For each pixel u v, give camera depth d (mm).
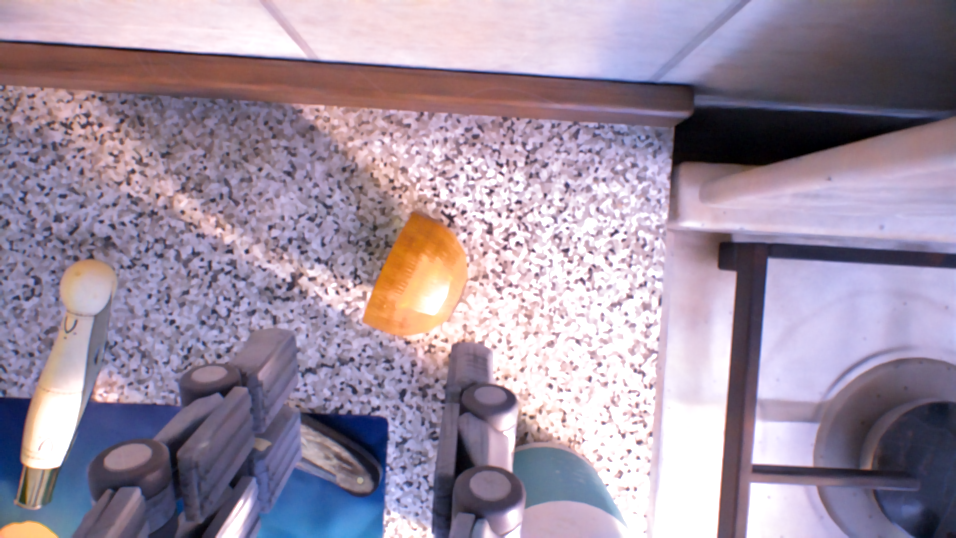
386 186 288
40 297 286
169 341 288
